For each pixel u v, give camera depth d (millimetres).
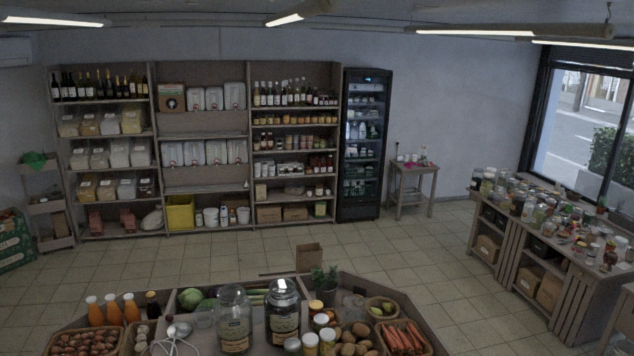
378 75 4190
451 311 3294
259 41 4200
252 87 4333
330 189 4858
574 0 1718
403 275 3808
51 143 4013
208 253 4073
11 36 3423
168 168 4175
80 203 3949
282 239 4421
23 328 2818
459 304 3386
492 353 2821
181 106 3940
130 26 3375
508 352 2827
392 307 2176
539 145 5544
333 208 4748
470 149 5406
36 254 3850
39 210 3668
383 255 4158
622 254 2814
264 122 4136
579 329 2781
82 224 4450
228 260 3963
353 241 4430
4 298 3133
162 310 2156
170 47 3997
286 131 4623
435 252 4242
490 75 5046
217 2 2880
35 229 3825
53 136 4011
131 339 1793
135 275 3626
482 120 5276
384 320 2078
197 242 4281
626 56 3892
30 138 3826
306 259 2373
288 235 4516
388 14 3699
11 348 2606
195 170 4263
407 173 4749
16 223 3515
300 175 4457
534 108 5327
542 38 3634
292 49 4318
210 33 4044
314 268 2416
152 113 3803
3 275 3450
